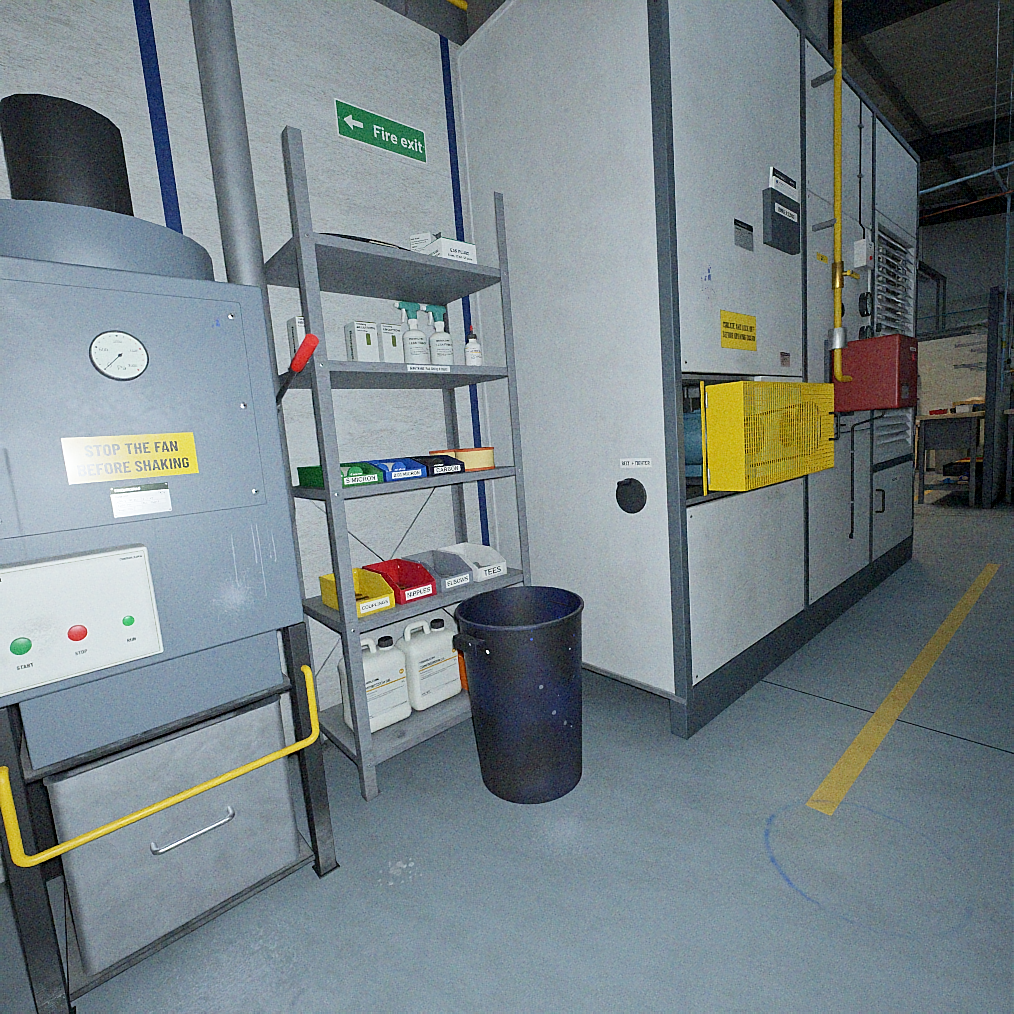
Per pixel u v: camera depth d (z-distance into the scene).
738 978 0.956
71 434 0.919
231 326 1.076
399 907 1.158
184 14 1.490
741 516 1.868
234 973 1.038
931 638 2.286
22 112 1.006
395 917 1.134
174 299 1.010
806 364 2.187
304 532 1.774
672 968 0.983
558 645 1.395
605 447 1.782
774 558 2.068
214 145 1.367
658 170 1.494
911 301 3.267
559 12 1.680
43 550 0.904
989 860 1.161
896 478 3.173
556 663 1.399
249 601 1.125
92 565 0.893
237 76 1.382
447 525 2.155
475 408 2.221
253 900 1.205
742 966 0.976
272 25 1.642
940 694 1.840
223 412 1.073
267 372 1.129
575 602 1.584
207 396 1.053
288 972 1.032
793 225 1.982
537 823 1.376
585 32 1.620
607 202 1.645
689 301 1.586
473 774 1.599
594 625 1.933
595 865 1.229
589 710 1.914
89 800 0.984
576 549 1.948
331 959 1.051
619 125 1.577
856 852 1.209
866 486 2.802
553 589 1.669
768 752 1.594
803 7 2.350
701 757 1.595
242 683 1.170
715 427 1.649
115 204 1.099
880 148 2.717
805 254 2.132
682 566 1.616
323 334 1.371
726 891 1.135
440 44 2.036
